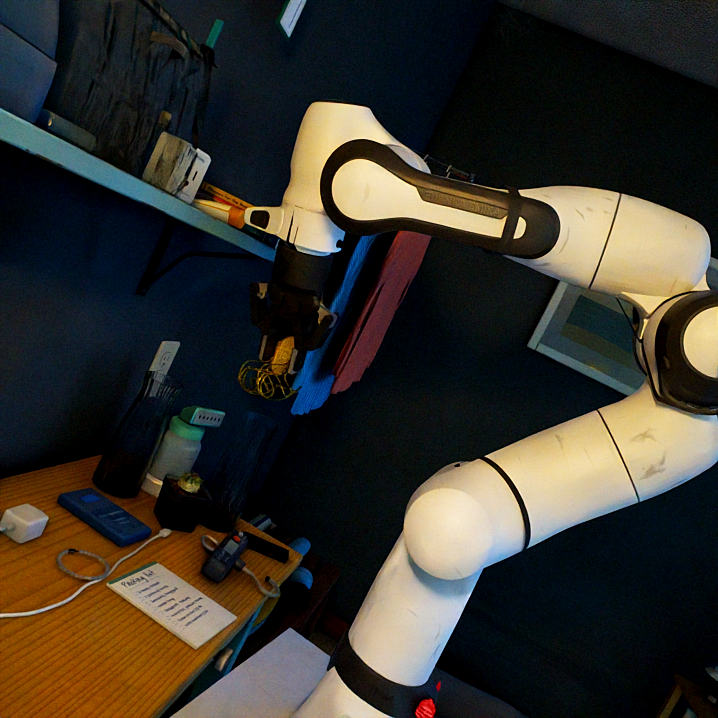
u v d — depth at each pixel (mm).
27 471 1022
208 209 890
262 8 1020
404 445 2428
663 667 2261
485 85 2373
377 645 726
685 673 2248
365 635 738
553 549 2329
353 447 2464
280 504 2517
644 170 2272
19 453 980
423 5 1677
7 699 586
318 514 2489
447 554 636
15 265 794
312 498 2494
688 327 606
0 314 809
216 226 775
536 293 2340
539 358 2338
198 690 1146
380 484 2445
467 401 2385
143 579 856
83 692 635
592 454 675
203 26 909
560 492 677
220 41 961
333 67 1357
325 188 678
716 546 2229
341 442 2473
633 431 669
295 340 856
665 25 2029
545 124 2334
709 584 2233
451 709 2200
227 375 1626
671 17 1978
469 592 771
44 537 849
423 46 1831
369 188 655
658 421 664
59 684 630
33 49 487
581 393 2311
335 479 2477
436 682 2207
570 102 2318
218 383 1595
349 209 668
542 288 2336
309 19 1172
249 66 1064
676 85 2252
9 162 714
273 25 1072
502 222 654
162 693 684
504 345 2360
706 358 597
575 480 675
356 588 2462
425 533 644
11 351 859
